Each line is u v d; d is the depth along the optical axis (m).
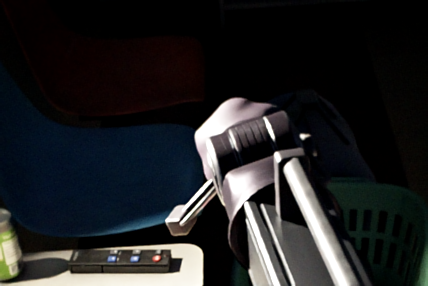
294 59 3.902
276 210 0.755
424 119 3.443
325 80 3.736
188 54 2.811
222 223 3.006
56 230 2.127
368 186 2.611
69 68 2.816
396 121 3.445
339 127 2.990
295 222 0.740
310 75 3.779
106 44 2.911
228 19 4.194
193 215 1.010
